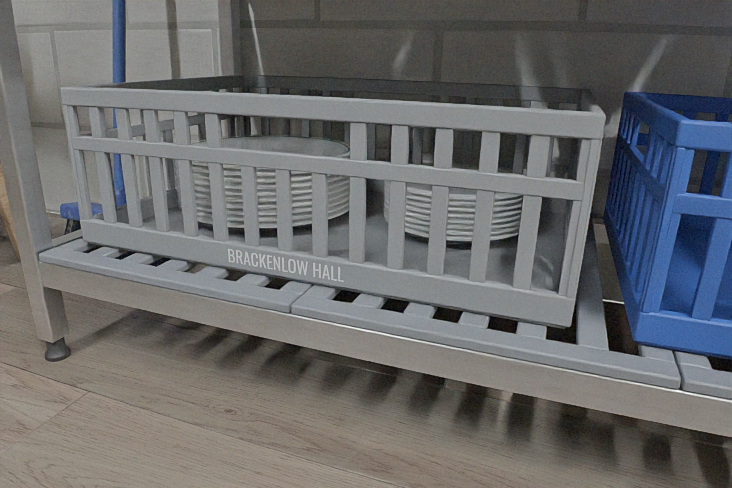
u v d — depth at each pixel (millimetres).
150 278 594
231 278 987
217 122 557
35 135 1294
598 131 429
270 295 554
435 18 880
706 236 743
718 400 415
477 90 822
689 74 777
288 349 756
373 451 564
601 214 865
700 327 444
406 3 889
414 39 904
